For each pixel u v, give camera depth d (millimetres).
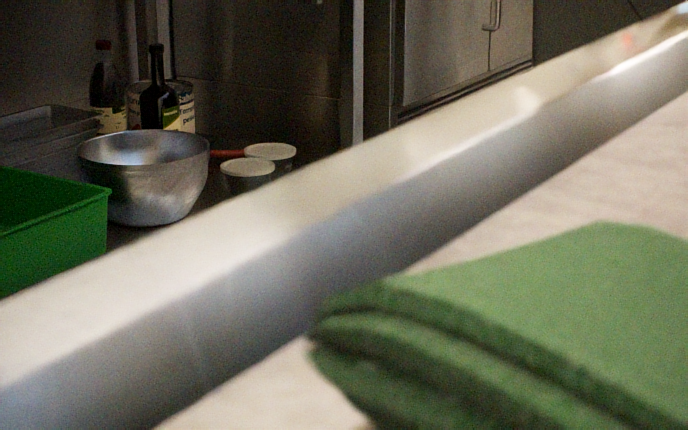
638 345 155
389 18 2799
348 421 179
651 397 137
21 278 2046
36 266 2070
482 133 287
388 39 2817
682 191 284
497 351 152
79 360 175
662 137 329
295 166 2750
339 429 177
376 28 2825
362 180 252
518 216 267
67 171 2555
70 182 2236
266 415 181
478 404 150
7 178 2322
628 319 164
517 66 3453
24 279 2053
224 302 201
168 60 3182
